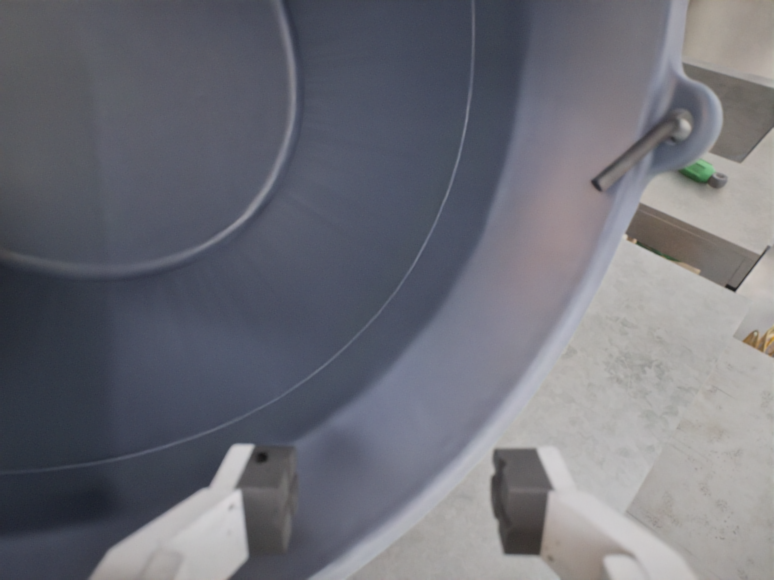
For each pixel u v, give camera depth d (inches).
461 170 7.61
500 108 6.95
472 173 7.42
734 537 20.05
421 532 14.31
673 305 21.43
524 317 6.56
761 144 32.64
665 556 3.24
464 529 14.41
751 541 19.96
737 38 50.03
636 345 19.71
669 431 16.97
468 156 7.50
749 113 41.79
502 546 4.17
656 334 20.18
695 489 21.44
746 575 19.05
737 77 41.27
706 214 26.53
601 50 5.86
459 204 7.56
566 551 3.83
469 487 15.32
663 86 5.70
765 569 19.23
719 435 23.39
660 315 20.96
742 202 27.51
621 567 3.15
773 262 79.46
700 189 28.34
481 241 7.08
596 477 15.69
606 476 15.73
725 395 25.05
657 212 26.81
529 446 16.39
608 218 6.12
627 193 6.06
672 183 28.71
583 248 6.29
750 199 27.76
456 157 7.72
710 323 20.73
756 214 26.70
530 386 6.42
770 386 25.55
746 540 19.98
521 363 6.42
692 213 26.56
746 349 27.30
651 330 20.33
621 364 19.00
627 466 16.00
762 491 21.48
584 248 6.28
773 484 21.73
